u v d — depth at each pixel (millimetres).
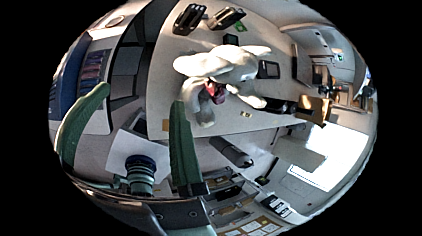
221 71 114
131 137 432
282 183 2381
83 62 125
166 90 278
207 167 1668
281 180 2453
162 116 294
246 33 319
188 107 254
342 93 1262
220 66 111
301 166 1720
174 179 56
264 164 2616
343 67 477
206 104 295
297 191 1804
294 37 451
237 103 394
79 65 111
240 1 208
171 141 77
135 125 814
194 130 351
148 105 268
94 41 110
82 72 133
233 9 145
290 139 2249
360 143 701
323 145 1667
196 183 51
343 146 1168
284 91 514
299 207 1326
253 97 194
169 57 251
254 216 876
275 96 486
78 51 67
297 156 1879
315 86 736
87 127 189
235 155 1053
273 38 385
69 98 110
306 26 230
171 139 78
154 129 293
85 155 718
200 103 284
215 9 228
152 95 266
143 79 936
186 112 322
